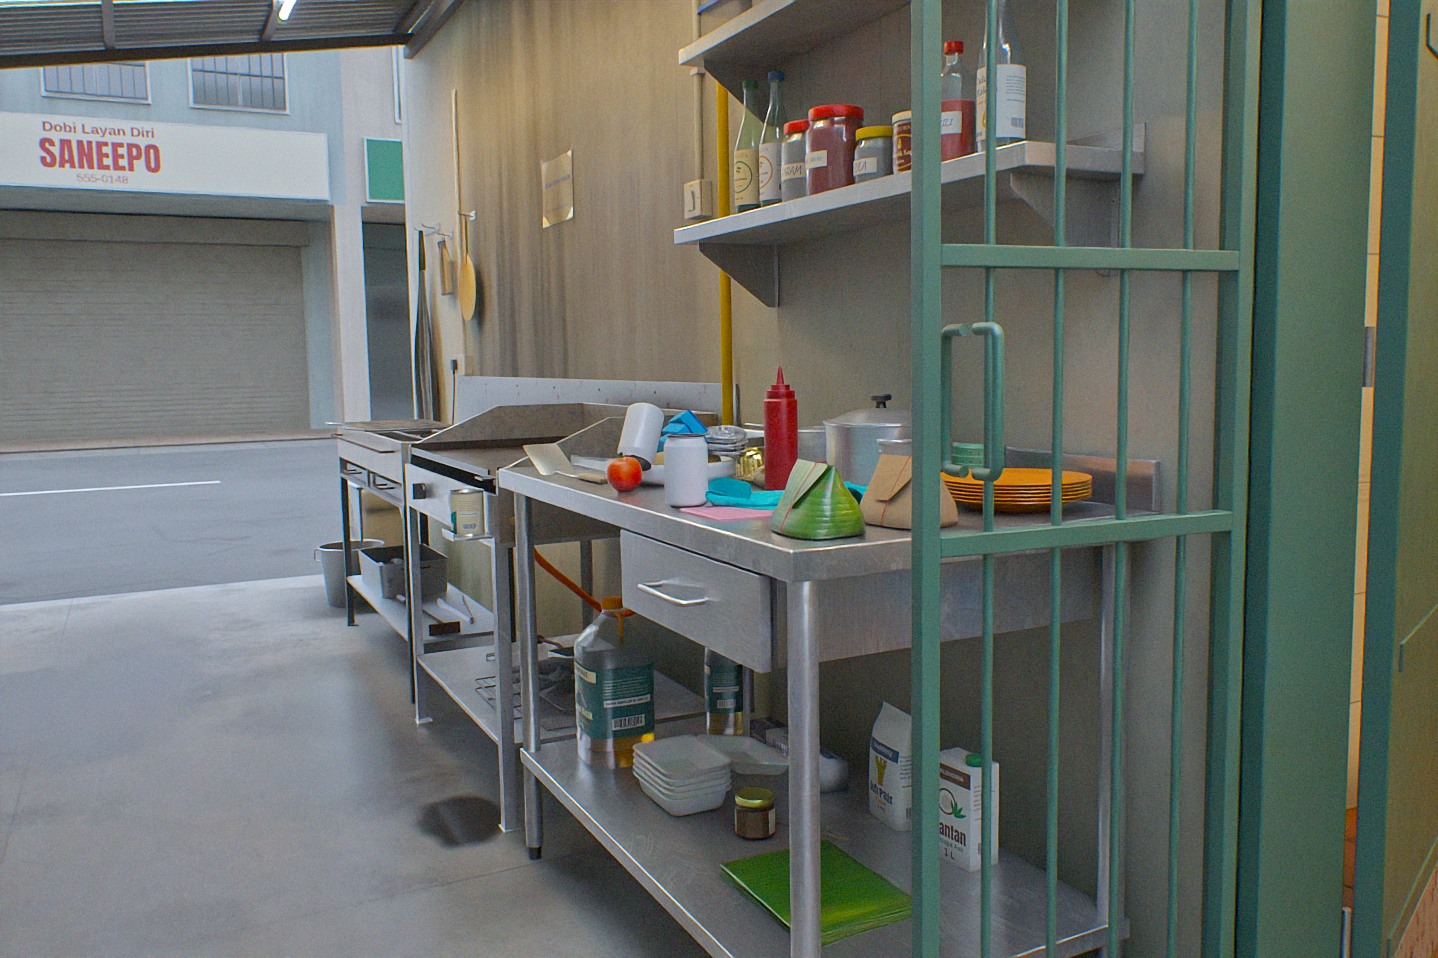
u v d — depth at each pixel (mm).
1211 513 1406
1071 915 1671
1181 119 1539
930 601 1261
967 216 1941
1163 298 1583
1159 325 1592
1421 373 1573
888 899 1691
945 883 1779
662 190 3033
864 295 2228
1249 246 1391
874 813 2042
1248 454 1472
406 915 2202
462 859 2445
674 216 2977
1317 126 1420
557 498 2053
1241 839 1508
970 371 1959
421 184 5478
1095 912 1679
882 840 1940
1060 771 1821
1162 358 1591
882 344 2184
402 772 2963
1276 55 1394
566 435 3528
